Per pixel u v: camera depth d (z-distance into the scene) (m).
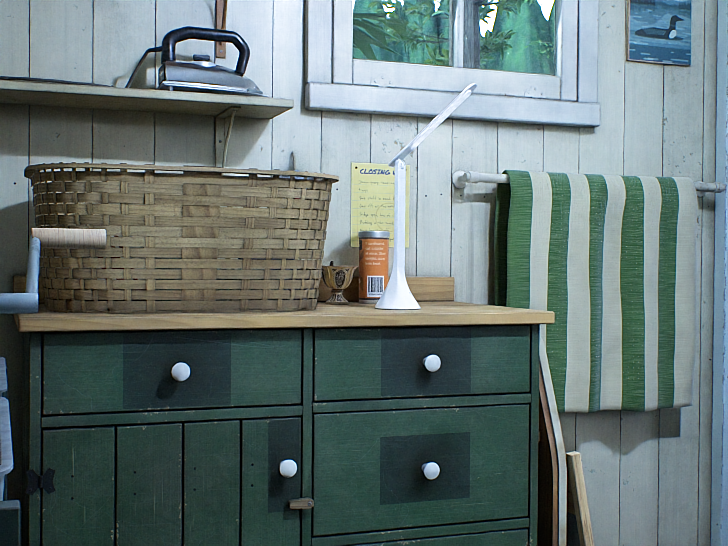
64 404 1.698
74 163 1.731
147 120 2.197
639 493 2.660
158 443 1.754
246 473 1.810
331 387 1.864
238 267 1.844
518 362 2.001
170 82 2.050
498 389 1.986
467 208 2.471
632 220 2.516
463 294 2.471
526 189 2.407
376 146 2.385
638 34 2.625
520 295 2.398
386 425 1.903
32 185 1.888
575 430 2.591
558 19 2.546
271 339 1.822
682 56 2.674
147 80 2.196
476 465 1.971
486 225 2.490
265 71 2.288
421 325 1.900
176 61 2.089
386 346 1.901
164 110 2.172
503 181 2.418
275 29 2.295
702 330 2.723
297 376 1.841
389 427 1.906
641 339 2.507
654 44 2.643
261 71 2.285
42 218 1.802
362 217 2.372
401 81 2.382
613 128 2.615
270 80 2.292
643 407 2.503
